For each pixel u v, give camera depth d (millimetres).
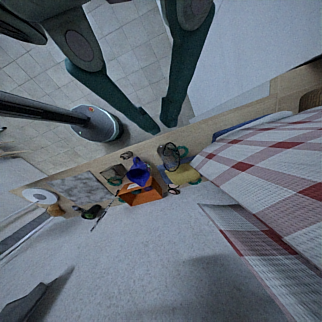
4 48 779
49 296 261
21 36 128
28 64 831
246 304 157
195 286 192
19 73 858
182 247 261
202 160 100
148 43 792
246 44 357
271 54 315
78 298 236
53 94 945
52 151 1251
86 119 827
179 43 52
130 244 320
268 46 311
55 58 818
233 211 55
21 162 1253
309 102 298
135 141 1220
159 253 267
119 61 841
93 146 1236
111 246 337
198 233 280
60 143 1200
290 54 281
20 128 1094
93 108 807
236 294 168
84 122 836
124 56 826
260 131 80
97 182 466
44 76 874
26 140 1167
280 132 66
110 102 63
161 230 328
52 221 669
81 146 1230
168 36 735
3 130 1100
